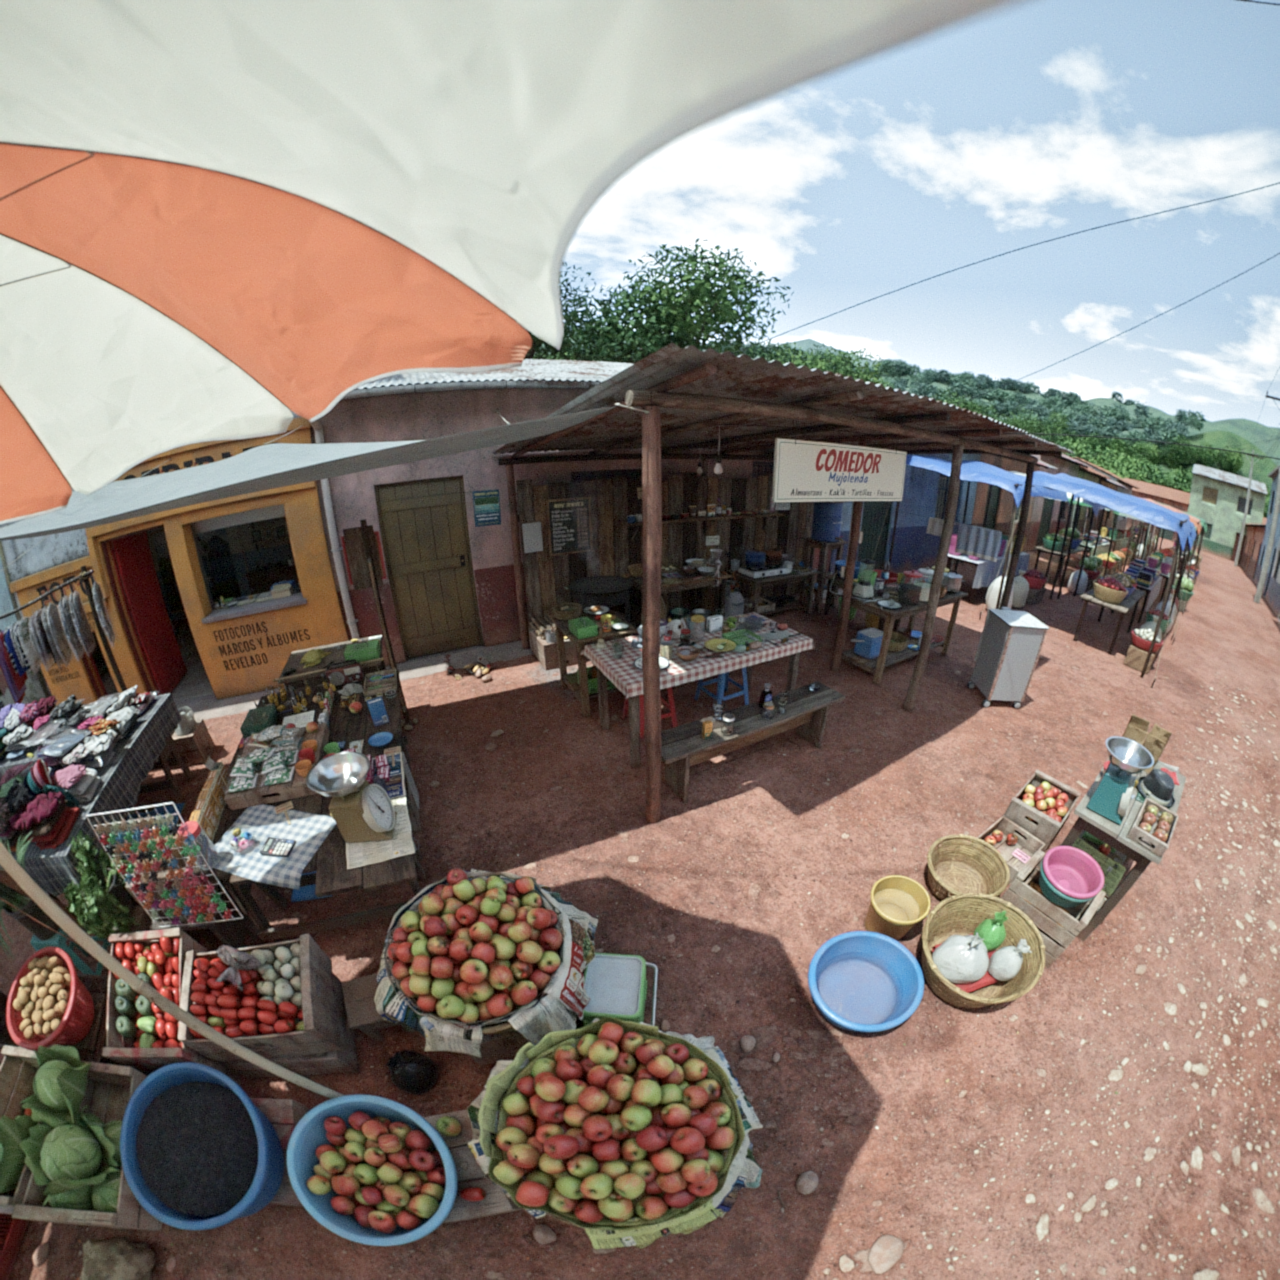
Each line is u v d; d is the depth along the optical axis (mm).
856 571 5650
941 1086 1073
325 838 1612
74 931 336
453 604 4897
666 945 1905
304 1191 441
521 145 201
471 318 667
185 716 2747
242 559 6195
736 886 2228
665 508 5316
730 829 2630
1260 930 905
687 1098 859
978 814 2530
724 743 2792
